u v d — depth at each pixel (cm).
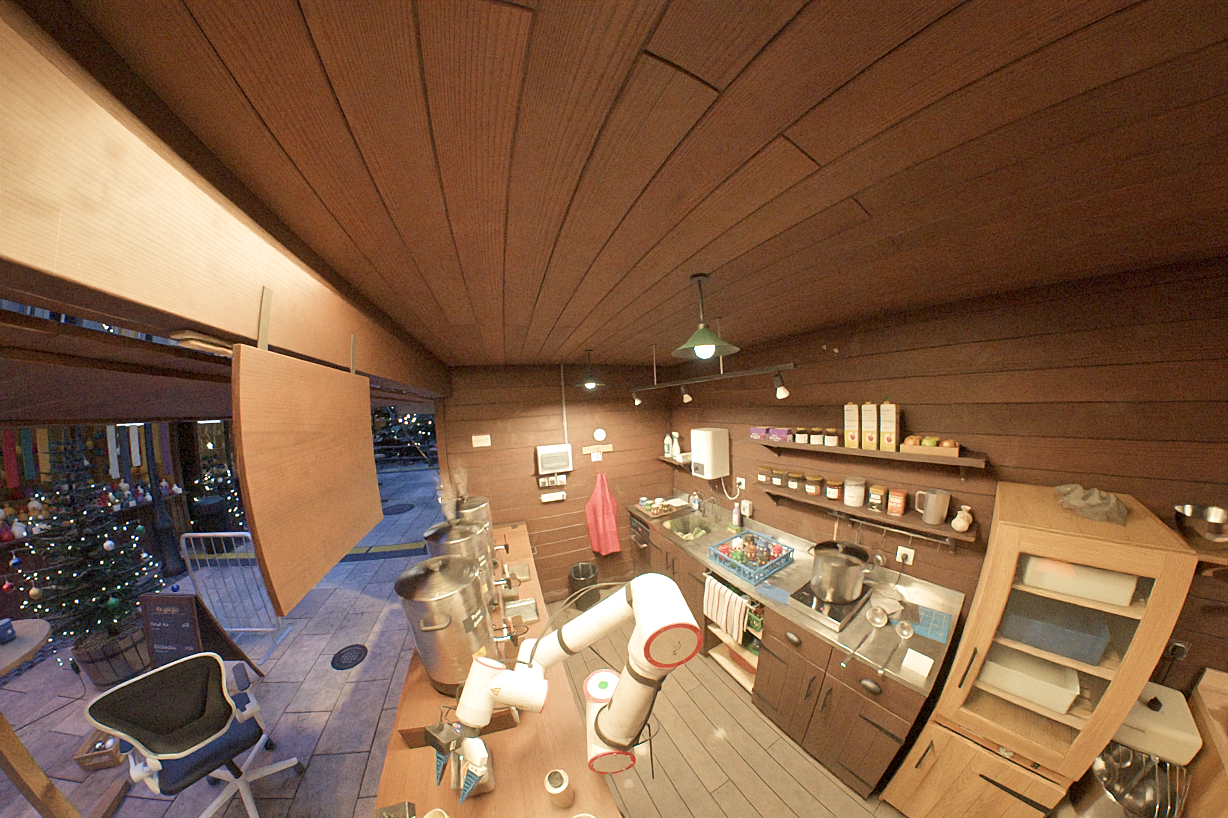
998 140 18.2
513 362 219.7
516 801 35.9
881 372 120.0
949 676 52.1
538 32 15.9
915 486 105.4
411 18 10.8
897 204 40.2
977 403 80.7
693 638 43.9
